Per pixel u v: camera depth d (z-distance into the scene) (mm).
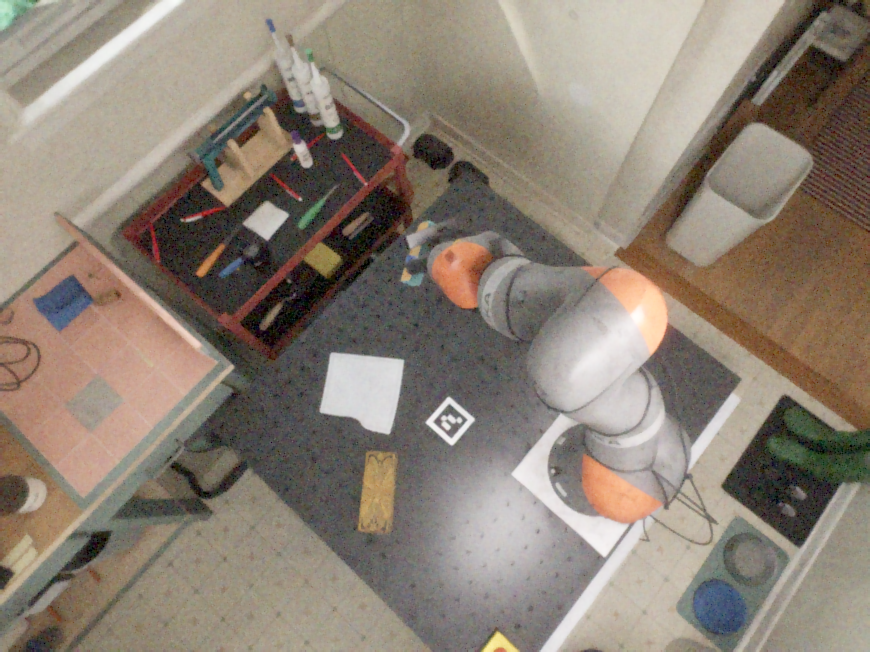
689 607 2028
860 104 2671
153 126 1462
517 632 1302
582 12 1580
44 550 1262
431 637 1301
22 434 1340
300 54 1712
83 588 1864
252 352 2332
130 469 1337
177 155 1583
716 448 2200
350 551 1358
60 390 1372
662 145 1826
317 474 1413
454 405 1463
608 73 1688
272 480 1409
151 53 1312
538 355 723
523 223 1620
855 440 1969
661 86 1603
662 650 1990
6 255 1365
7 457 1325
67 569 1667
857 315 2361
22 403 1363
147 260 1759
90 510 1311
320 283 1881
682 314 2368
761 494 2110
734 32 1373
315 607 2040
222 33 1447
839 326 2346
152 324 1422
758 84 2385
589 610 2030
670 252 2454
